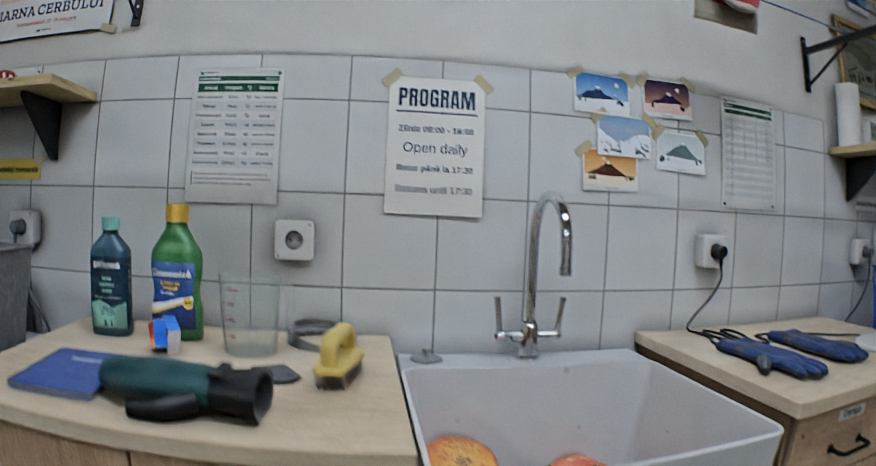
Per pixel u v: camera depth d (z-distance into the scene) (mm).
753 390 758
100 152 1074
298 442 570
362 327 1152
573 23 1199
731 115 1245
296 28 1127
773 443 623
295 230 1088
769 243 1272
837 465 670
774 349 885
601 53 1208
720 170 1246
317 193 1135
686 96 1228
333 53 1138
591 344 1212
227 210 1114
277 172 1121
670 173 1228
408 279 1161
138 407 555
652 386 1066
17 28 1027
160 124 1091
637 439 1079
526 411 1068
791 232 1282
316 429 613
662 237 1228
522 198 1185
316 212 1136
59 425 515
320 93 1131
